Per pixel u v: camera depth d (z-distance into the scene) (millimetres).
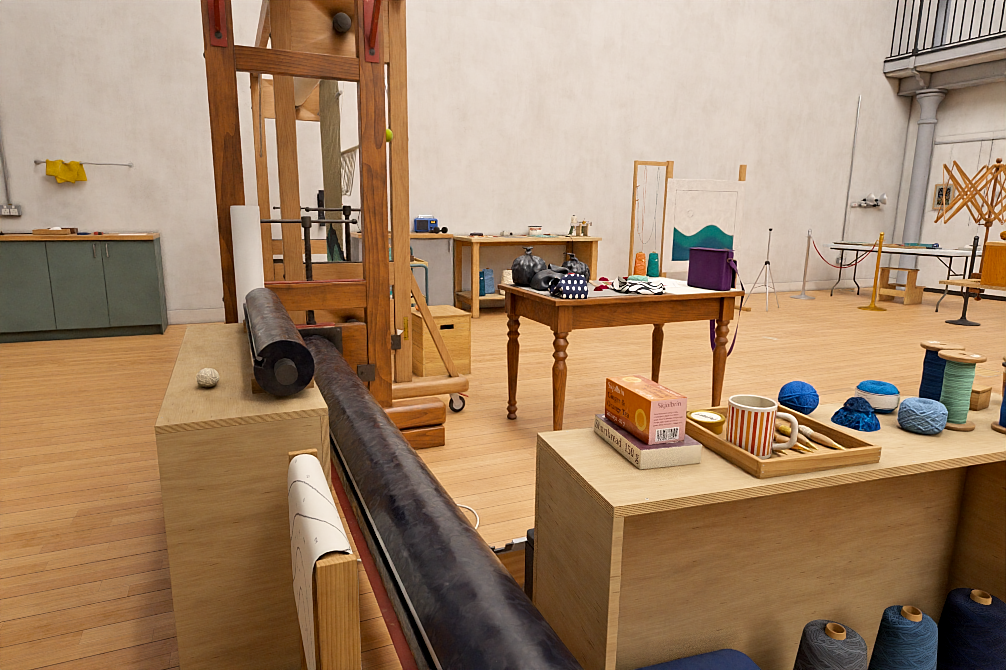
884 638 1384
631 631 1351
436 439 3097
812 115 8976
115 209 5832
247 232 2477
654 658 1386
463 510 2455
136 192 5872
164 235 6031
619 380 1161
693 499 949
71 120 5572
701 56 8049
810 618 1509
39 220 5618
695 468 1048
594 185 7788
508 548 1750
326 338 2803
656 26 7710
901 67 9100
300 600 1220
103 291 5445
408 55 6610
